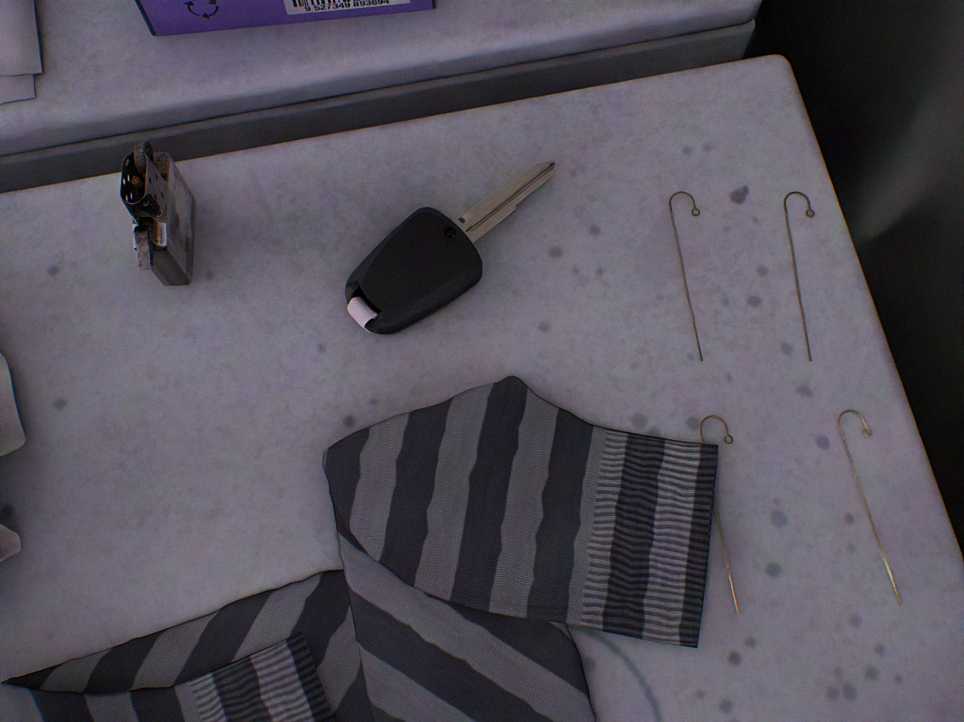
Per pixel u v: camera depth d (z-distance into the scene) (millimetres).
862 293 367
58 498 342
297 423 351
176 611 331
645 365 357
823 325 362
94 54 398
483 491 336
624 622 326
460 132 387
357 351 359
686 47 430
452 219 376
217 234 374
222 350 359
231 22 398
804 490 343
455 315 363
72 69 396
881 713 321
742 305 365
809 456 347
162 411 352
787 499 342
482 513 333
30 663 325
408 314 353
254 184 380
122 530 339
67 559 336
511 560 330
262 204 378
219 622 326
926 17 524
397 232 362
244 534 339
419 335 361
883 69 577
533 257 371
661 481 341
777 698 322
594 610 327
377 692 316
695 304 365
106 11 405
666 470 342
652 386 355
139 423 351
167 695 317
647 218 376
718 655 326
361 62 399
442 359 358
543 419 344
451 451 336
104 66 397
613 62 430
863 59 598
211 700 317
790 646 327
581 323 362
